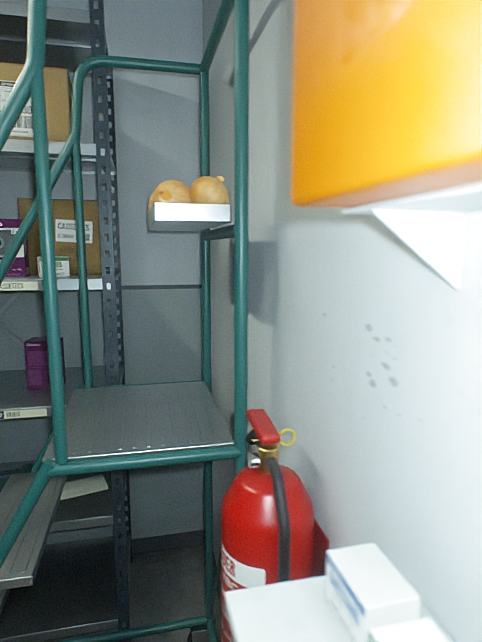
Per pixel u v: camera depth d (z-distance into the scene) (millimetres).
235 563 691
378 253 540
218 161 1574
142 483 2075
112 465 901
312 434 774
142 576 1979
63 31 1406
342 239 635
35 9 750
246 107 850
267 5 948
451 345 418
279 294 932
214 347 1798
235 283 906
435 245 391
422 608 465
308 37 351
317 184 344
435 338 441
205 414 1145
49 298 828
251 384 1200
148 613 1779
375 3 253
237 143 860
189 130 1879
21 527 885
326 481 720
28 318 1857
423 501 469
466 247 395
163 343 1995
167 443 974
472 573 401
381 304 538
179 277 1965
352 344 615
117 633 1516
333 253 666
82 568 1856
